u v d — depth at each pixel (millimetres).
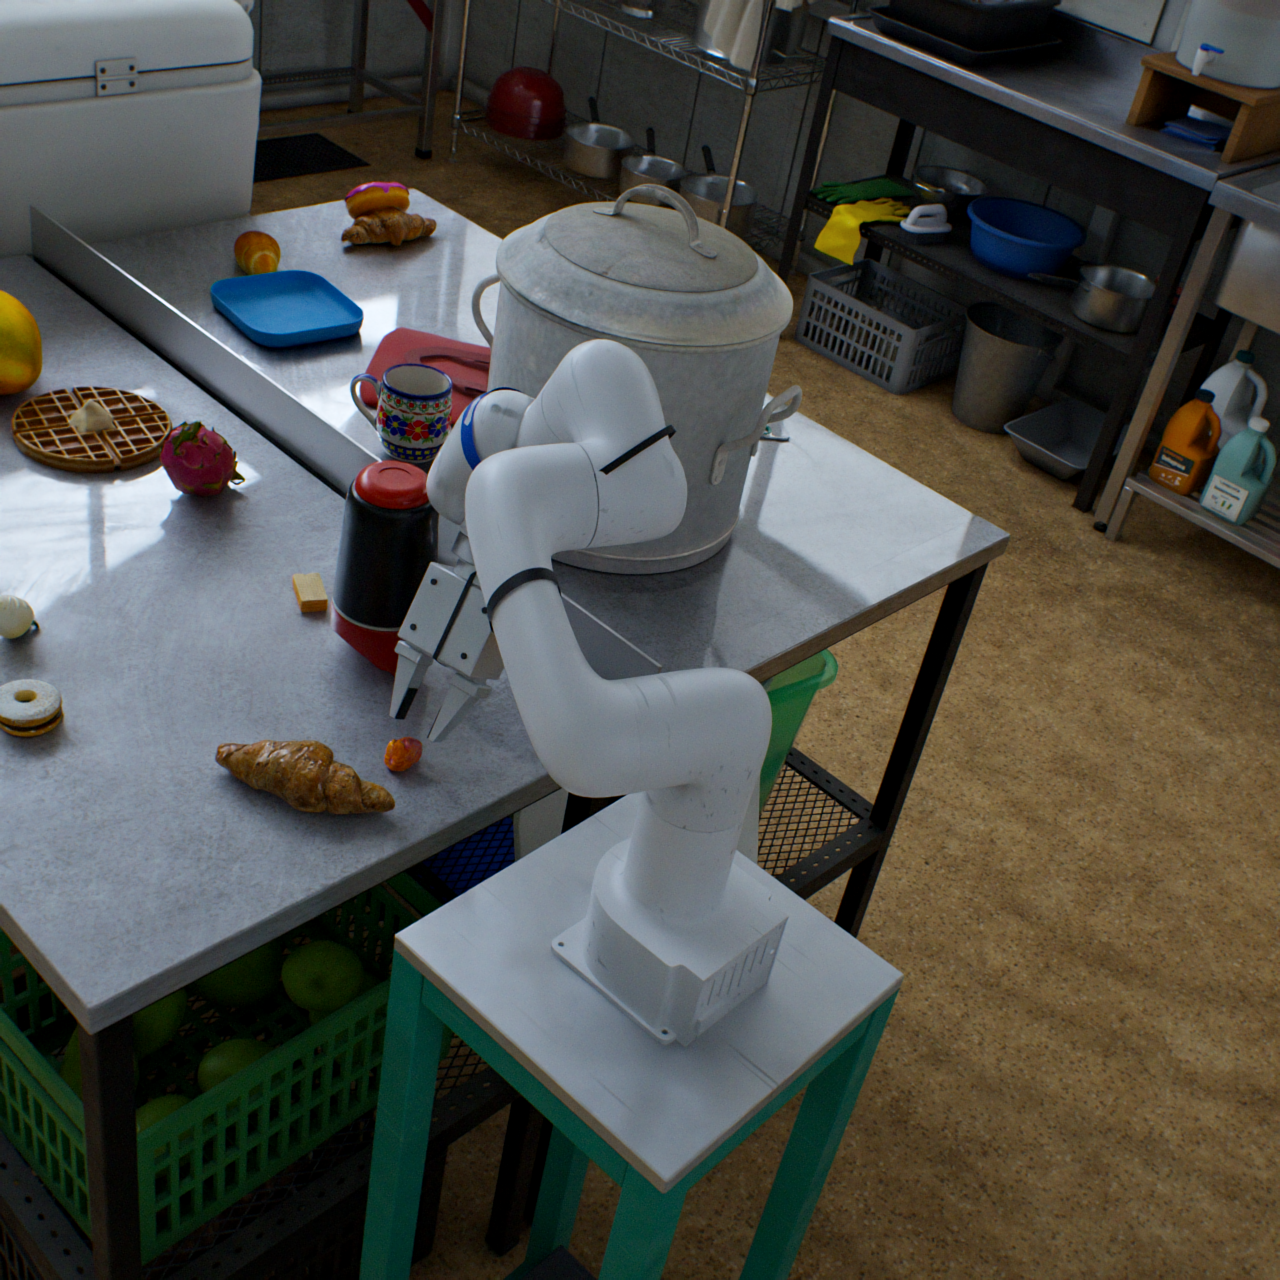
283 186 4861
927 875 2797
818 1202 2203
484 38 5756
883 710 3177
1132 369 3795
